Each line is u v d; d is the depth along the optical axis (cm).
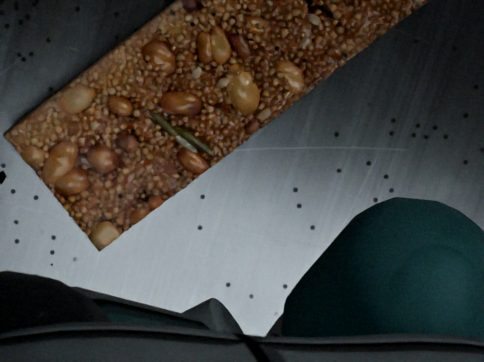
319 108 32.9
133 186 31.8
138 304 8.8
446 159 33.3
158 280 33.7
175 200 33.2
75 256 33.5
